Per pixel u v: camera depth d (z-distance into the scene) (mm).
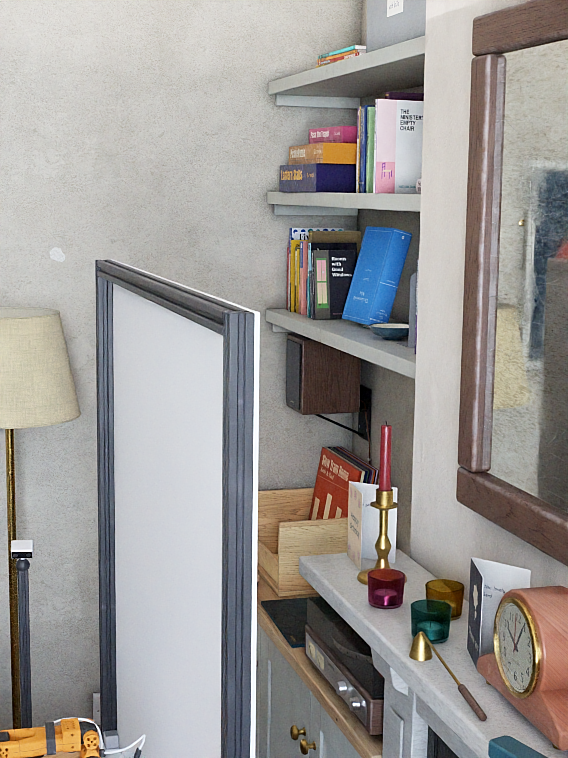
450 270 2023
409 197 2392
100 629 2459
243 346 1381
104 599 2433
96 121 3228
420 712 2100
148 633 2093
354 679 2420
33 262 3236
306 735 2730
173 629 1881
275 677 2998
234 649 1426
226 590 1417
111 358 2364
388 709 2216
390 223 3227
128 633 2300
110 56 3212
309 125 3395
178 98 3280
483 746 1486
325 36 3370
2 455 3290
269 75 3342
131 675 2283
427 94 2091
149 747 2123
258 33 3315
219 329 1409
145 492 2076
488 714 1553
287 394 3428
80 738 1884
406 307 3137
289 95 3347
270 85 3320
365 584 2063
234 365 1374
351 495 2193
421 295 2145
